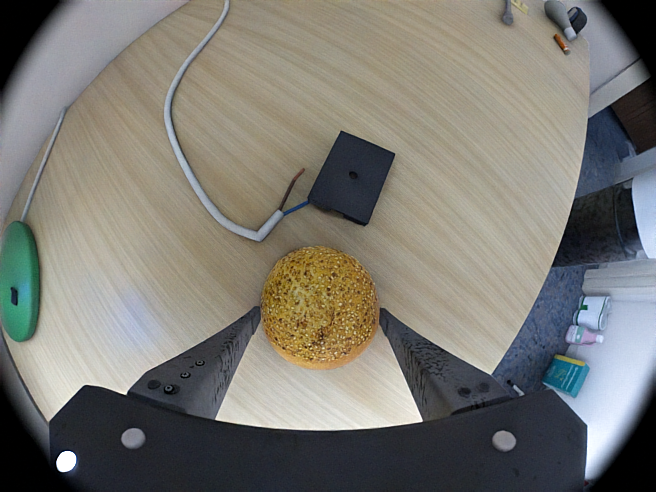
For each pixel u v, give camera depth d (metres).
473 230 0.167
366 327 0.125
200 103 0.171
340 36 0.189
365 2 0.203
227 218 0.159
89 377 0.131
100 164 0.160
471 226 0.167
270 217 0.155
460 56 0.196
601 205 0.416
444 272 0.161
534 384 0.967
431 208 0.167
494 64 0.199
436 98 0.183
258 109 0.172
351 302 0.122
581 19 0.212
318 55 0.184
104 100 0.170
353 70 0.183
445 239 0.164
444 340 0.154
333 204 0.151
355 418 0.143
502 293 0.161
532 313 1.027
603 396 0.572
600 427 0.470
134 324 0.144
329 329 0.118
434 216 0.166
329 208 0.154
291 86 0.177
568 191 0.181
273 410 0.141
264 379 0.145
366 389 0.147
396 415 0.145
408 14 0.203
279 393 0.144
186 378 0.062
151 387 0.053
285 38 0.186
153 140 0.165
